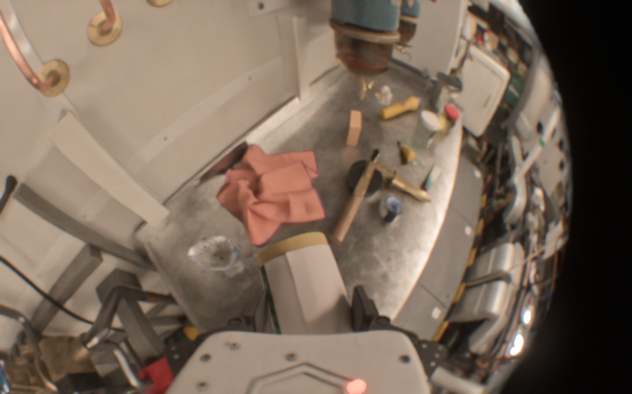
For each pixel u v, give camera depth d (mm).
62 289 306
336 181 480
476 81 737
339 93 657
